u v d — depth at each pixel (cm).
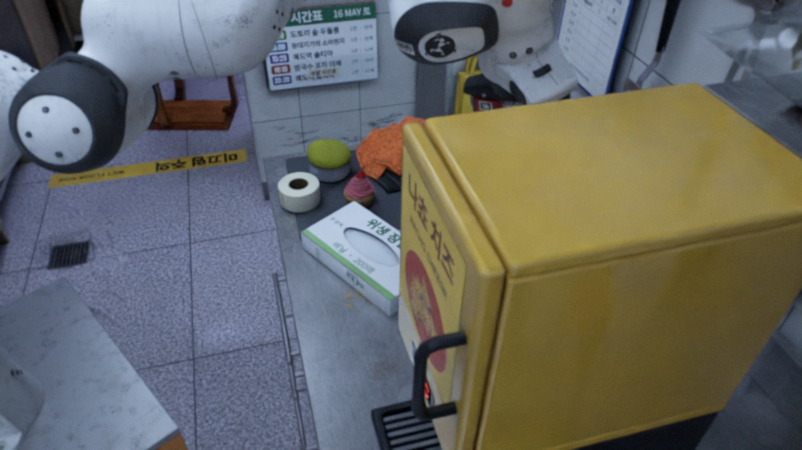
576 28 127.4
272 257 245.7
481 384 51.2
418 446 80.8
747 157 52.8
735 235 47.5
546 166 51.5
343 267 108.4
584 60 126.5
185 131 316.9
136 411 94.2
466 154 52.8
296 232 120.7
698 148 53.8
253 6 61.7
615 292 47.7
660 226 45.7
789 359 88.0
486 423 55.7
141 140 310.0
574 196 48.4
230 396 196.5
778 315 57.1
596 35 120.8
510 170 51.0
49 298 111.8
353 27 230.7
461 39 63.4
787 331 90.2
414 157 54.7
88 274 237.5
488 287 43.2
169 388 198.6
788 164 52.0
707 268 48.9
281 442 184.4
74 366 100.5
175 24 60.0
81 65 59.2
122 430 91.8
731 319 55.3
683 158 52.6
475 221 46.4
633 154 53.0
